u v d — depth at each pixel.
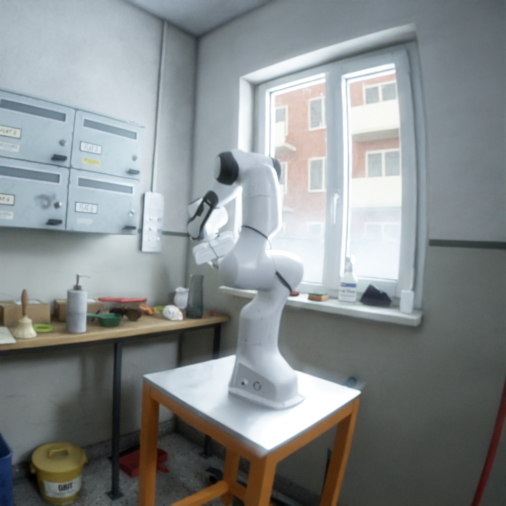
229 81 1.764
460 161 0.932
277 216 0.896
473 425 0.840
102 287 1.641
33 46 1.345
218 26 1.827
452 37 0.911
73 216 1.267
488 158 0.859
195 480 1.486
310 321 1.368
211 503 1.318
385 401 1.092
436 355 0.971
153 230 1.795
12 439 1.357
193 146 1.973
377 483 1.061
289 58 1.468
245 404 0.809
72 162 1.252
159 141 1.821
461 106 0.917
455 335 0.929
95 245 1.608
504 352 0.799
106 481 1.434
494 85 0.822
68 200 1.250
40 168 1.174
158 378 0.961
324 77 1.458
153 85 1.776
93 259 1.604
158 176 1.828
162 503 1.309
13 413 1.364
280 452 0.637
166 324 1.445
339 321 1.268
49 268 1.467
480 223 0.884
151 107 1.775
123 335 1.304
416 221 1.147
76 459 1.306
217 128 1.827
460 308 0.924
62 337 1.144
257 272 0.850
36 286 1.431
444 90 0.957
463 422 0.867
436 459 0.913
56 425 1.497
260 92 1.753
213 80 1.859
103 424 1.664
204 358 1.836
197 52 1.971
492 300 0.845
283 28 1.488
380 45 1.216
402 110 1.167
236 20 1.725
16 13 1.276
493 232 0.851
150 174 1.793
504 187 0.822
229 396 0.856
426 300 1.016
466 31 0.869
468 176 0.913
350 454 1.167
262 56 1.591
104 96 1.593
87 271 1.587
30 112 1.135
